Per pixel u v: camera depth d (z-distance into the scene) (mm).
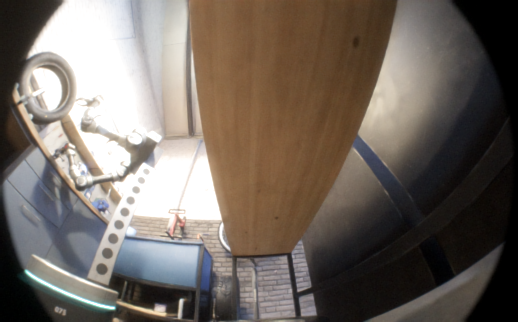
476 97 115
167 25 2815
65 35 716
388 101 342
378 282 341
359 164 495
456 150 172
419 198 261
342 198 599
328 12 195
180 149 3461
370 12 183
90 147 1523
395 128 331
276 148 401
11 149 430
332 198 680
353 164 530
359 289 415
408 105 278
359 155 493
